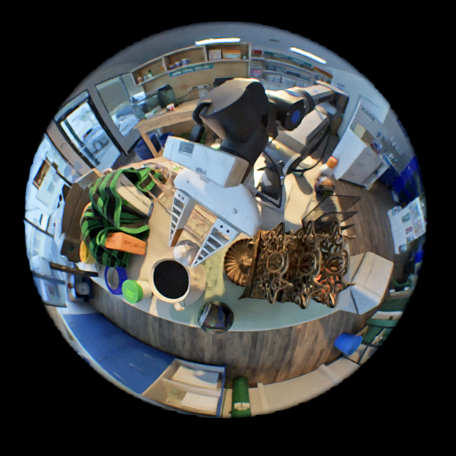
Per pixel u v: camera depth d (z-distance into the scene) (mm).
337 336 556
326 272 140
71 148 539
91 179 409
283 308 226
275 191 328
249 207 139
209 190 156
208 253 166
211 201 156
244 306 239
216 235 168
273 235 208
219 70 674
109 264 256
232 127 95
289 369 483
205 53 352
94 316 580
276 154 222
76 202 286
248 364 629
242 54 404
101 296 933
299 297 133
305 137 191
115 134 1500
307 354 557
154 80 645
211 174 87
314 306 214
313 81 869
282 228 182
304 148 193
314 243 142
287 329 795
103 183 187
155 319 894
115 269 285
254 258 257
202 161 88
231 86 68
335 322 681
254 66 933
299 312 215
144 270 286
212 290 259
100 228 250
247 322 221
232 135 108
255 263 249
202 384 306
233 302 245
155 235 326
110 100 814
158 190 391
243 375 537
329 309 198
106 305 885
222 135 113
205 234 319
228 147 129
